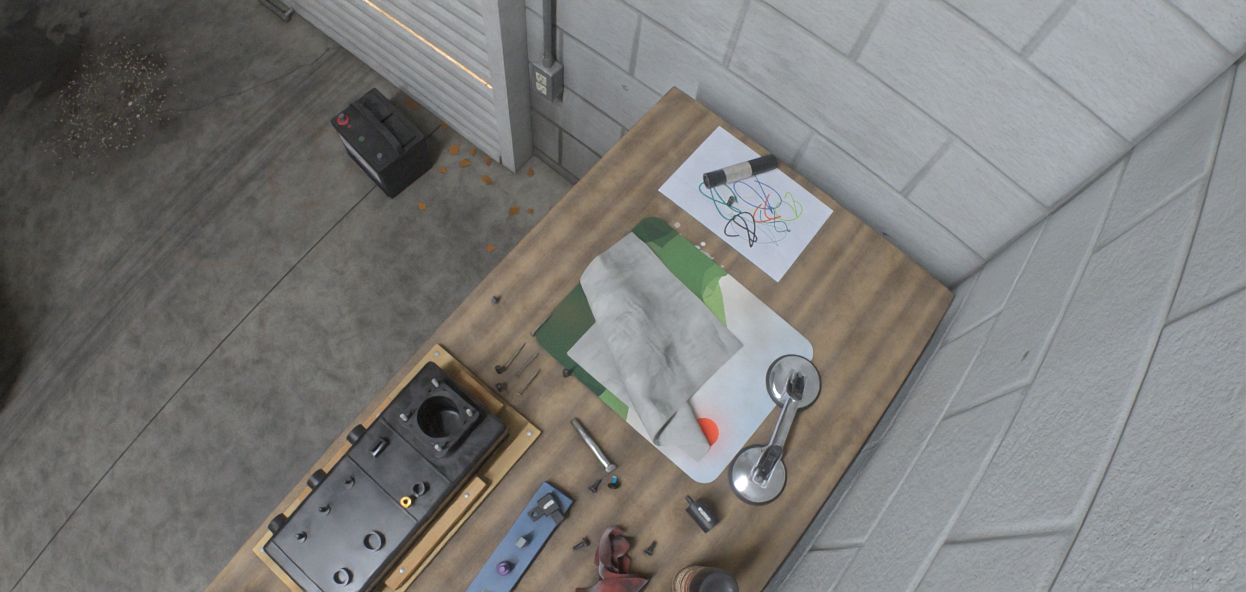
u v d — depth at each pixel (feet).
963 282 4.193
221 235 6.684
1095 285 2.227
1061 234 2.928
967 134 3.317
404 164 6.628
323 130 7.155
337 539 2.917
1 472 5.677
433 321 6.549
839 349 3.657
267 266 6.610
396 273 6.680
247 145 7.043
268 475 5.957
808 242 3.848
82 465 5.802
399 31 6.341
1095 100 2.635
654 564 3.239
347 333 6.450
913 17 3.010
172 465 5.899
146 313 6.354
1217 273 1.493
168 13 7.612
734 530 3.315
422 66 6.687
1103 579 1.221
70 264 6.455
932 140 3.518
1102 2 2.288
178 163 6.924
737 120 4.555
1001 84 2.944
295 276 6.597
